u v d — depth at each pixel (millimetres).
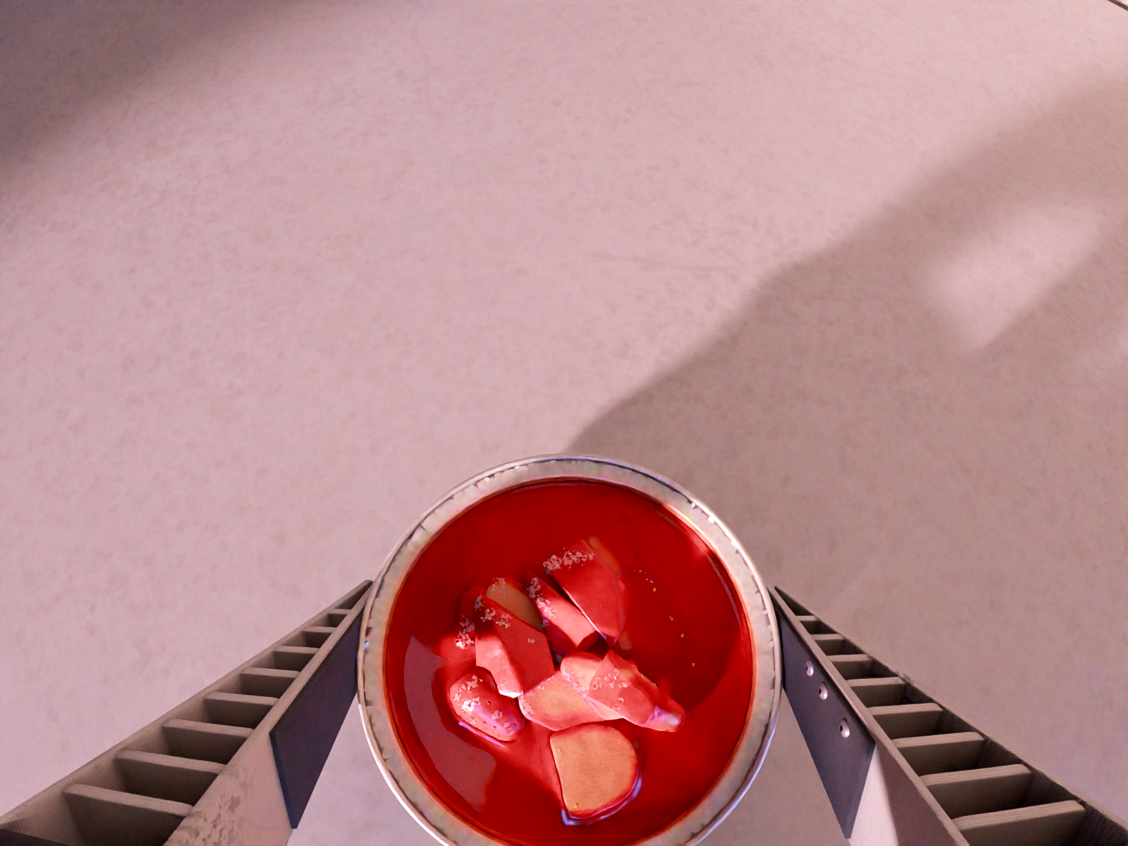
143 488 165
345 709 111
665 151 223
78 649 146
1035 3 292
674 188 216
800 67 249
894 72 252
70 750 135
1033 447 177
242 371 182
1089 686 147
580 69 243
